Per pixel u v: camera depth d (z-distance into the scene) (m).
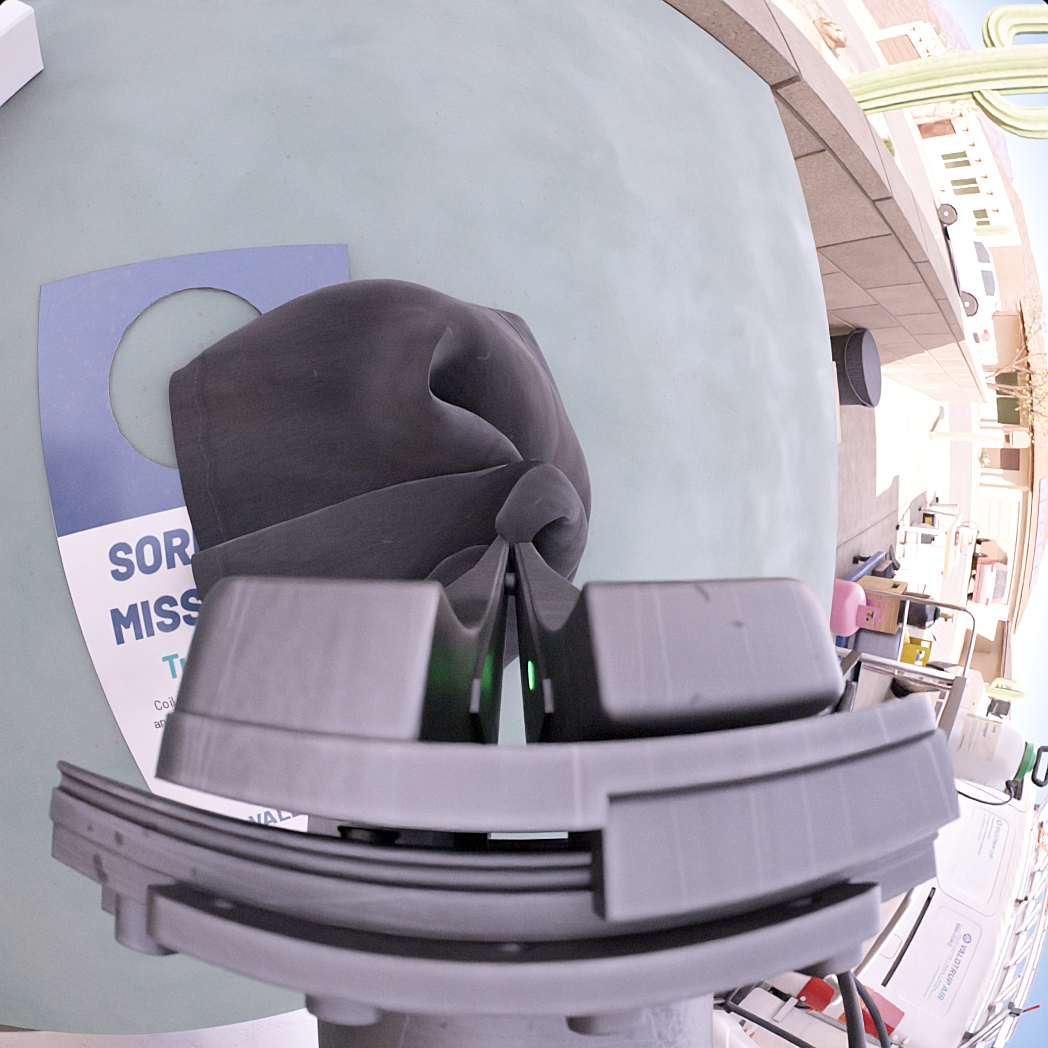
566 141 0.184
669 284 0.230
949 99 1.565
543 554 0.162
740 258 0.270
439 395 0.148
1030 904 1.084
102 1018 0.074
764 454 0.297
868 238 0.730
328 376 0.137
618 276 0.209
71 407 0.095
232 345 0.117
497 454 0.144
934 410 4.350
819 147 0.455
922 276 0.868
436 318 0.119
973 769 0.704
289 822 0.144
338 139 0.129
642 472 0.228
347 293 0.126
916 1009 0.832
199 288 0.114
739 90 0.278
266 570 0.127
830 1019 1.486
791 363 0.317
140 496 0.112
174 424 0.113
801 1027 1.097
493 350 0.130
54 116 0.062
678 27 0.230
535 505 0.132
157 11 0.066
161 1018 0.096
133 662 0.112
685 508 0.250
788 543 0.331
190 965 0.113
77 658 0.102
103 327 0.097
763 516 0.303
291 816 0.144
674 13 0.228
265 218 0.122
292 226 0.127
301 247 0.130
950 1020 0.658
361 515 0.138
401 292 0.125
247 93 0.104
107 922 0.094
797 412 0.325
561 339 0.193
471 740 0.059
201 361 0.113
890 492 2.920
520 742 0.202
